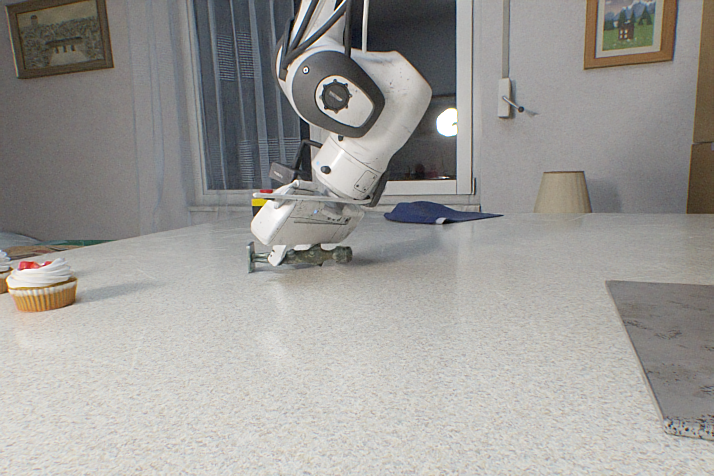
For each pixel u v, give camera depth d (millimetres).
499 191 1951
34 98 2776
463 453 250
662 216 1138
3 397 332
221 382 342
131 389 336
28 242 2604
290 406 304
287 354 388
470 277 619
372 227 1128
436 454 250
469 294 541
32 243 2626
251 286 612
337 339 417
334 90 540
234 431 278
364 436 268
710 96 1628
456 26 1987
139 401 319
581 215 1212
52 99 2729
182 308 527
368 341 410
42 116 2777
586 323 435
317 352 390
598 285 560
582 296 519
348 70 537
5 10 2744
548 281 585
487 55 1886
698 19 1636
